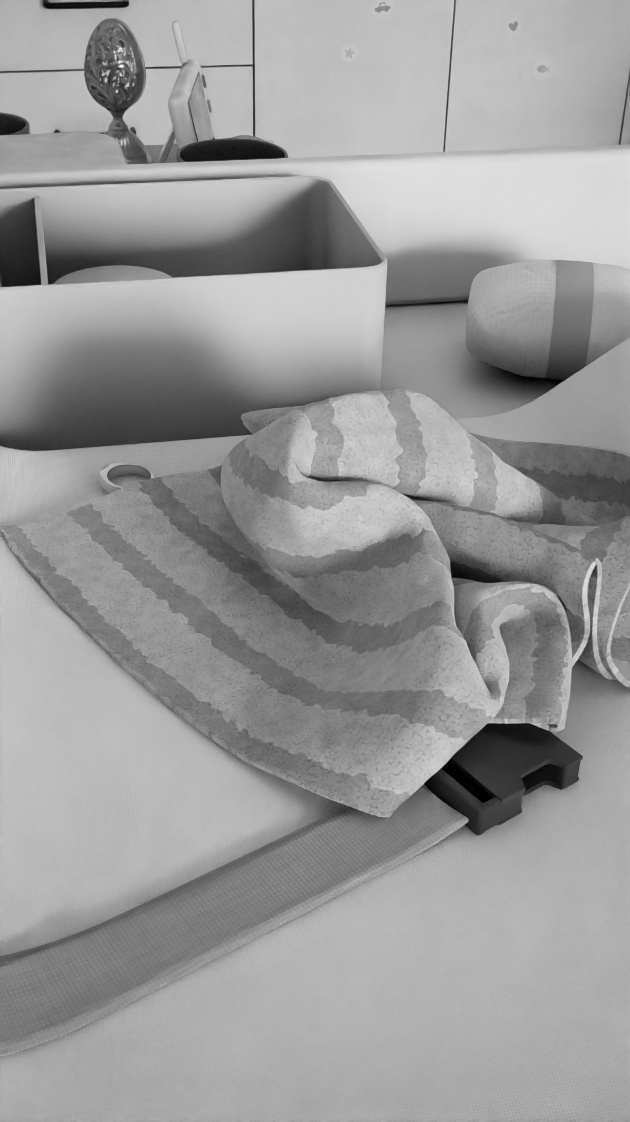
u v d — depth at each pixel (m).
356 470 0.424
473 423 0.574
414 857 0.357
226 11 2.385
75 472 0.531
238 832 0.364
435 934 0.335
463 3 2.461
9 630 0.435
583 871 0.354
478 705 0.367
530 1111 0.293
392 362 0.692
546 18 2.507
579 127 2.638
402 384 0.670
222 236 0.687
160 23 2.373
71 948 0.326
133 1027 0.310
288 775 0.373
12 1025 0.303
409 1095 0.296
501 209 0.734
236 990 0.319
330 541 0.423
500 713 0.384
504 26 2.499
